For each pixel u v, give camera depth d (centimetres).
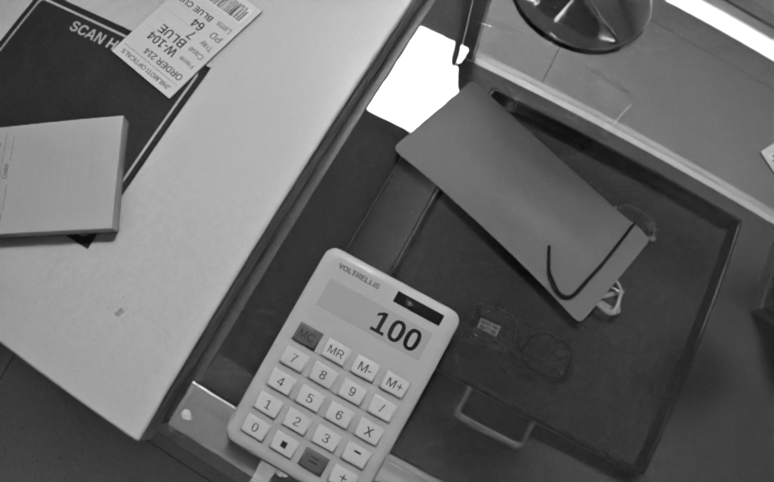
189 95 44.4
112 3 46.9
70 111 44.1
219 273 40.8
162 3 46.7
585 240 40.7
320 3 46.5
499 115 43.4
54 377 38.9
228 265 41.0
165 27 45.8
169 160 43.0
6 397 127.1
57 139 42.2
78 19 46.5
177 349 39.5
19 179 41.4
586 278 39.8
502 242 40.4
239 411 37.2
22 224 40.5
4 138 42.3
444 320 38.0
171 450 124.7
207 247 41.3
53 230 40.3
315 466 36.1
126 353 39.4
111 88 44.6
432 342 37.8
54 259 41.1
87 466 123.5
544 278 39.7
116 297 40.4
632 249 40.9
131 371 39.1
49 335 39.7
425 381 37.3
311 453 36.3
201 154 43.1
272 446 36.4
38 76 45.1
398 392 36.9
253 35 45.8
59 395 127.5
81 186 41.2
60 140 42.2
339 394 37.0
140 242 41.4
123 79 44.8
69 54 45.5
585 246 40.5
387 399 37.1
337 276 38.8
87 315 40.0
